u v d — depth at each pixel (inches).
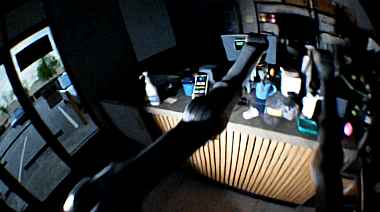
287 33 70.36
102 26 56.06
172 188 53.89
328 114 7.85
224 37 31.01
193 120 11.93
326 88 8.24
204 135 11.29
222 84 12.50
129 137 69.69
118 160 73.89
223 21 83.76
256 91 29.18
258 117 24.52
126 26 70.60
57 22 35.97
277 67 49.75
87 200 7.23
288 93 26.20
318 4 28.10
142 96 45.51
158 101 37.20
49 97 46.55
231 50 33.93
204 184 51.92
